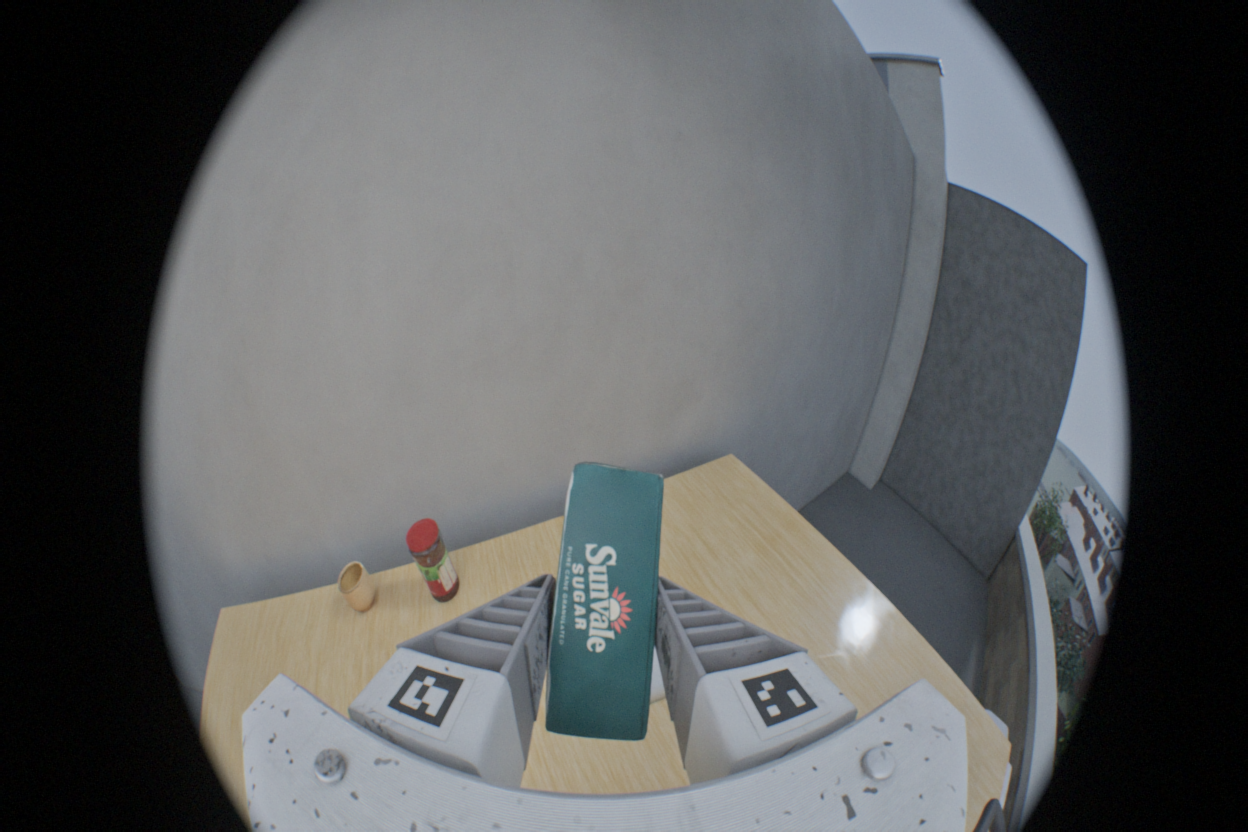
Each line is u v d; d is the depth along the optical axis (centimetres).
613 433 80.2
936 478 176.3
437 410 53.3
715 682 5.5
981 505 131.0
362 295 35.6
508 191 42.8
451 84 26.6
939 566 145.0
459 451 59.6
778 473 146.6
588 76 37.3
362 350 39.4
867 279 122.6
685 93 46.5
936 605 119.7
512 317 54.3
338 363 37.0
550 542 65.4
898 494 216.5
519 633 7.0
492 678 5.0
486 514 69.9
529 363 60.4
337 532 47.2
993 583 107.1
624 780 30.8
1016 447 94.5
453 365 51.7
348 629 36.5
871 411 211.2
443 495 61.4
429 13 14.6
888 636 45.5
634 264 62.4
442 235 40.2
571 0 25.5
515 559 60.3
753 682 5.3
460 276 45.4
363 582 39.9
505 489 70.0
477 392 56.8
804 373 120.2
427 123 28.3
